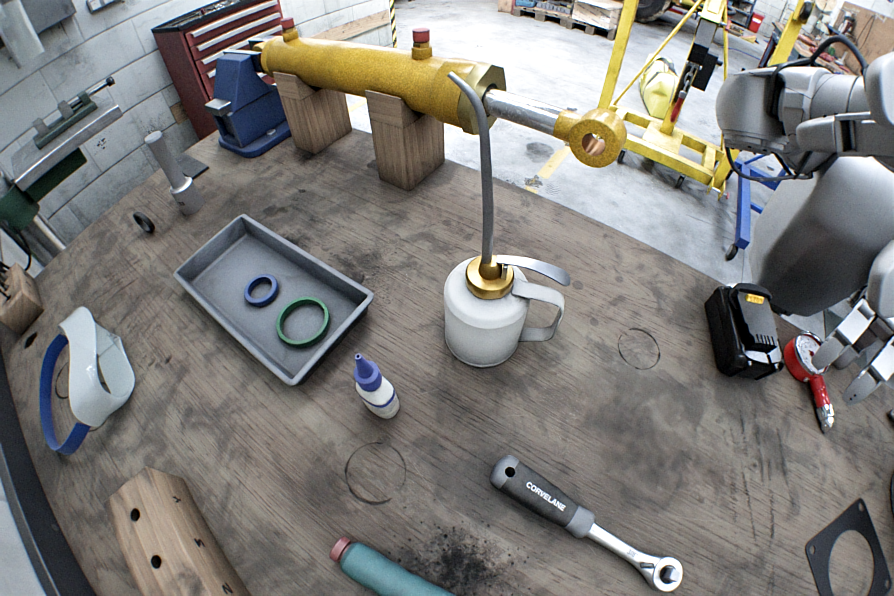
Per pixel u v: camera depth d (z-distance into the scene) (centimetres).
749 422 32.6
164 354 36.5
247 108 54.8
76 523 24.1
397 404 32.9
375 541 27.3
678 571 23.1
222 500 28.1
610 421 33.5
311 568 25.5
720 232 180.2
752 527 26.4
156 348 36.9
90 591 20.1
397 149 47.0
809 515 26.1
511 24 396.2
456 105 37.6
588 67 312.4
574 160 211.5
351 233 47.4
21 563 16.3
